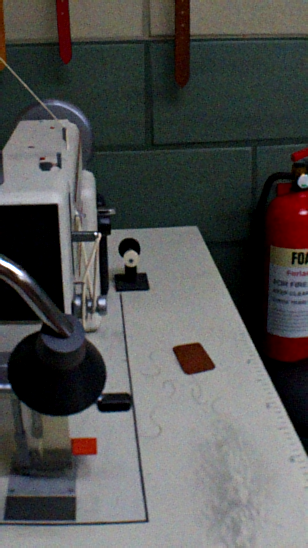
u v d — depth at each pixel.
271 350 1.364
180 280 1.025
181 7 1.340
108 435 0.622
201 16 1.392
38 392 0.358
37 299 0.333
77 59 1.385
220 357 0.781
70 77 1.389
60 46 1.327
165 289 0.992
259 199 1.461
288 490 0.523
